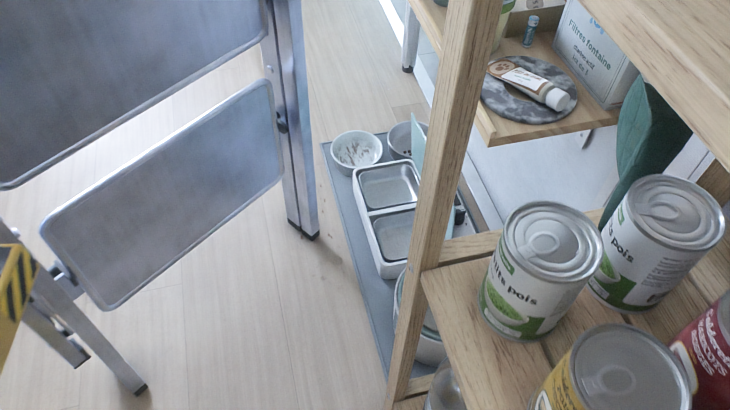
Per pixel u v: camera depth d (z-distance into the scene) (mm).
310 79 1530
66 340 817
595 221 556
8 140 568
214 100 1470
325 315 1083
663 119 434
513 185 1143
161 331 1057
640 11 175
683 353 412
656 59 171
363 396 985
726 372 373
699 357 393
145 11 610
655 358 356
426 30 856
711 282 513
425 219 462
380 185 1253
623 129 573
